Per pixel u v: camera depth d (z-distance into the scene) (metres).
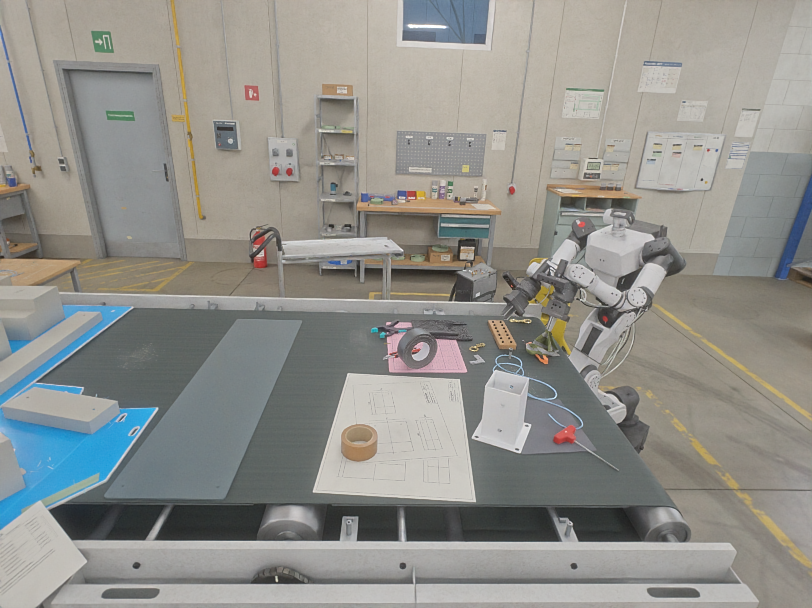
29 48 4.757
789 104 5.163
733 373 3.586
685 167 5.377
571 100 5.082
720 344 4.052
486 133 5.192
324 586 1.017
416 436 1.421
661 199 5.528
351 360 1.841
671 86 5.056
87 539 1.196
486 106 5.085
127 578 1.065
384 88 4.990
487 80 4.987
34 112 4.984
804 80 5.075
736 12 4.808
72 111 5.000
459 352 1.930
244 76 4.909
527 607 1.006
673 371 3.580
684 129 5.233
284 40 4.793
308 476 1.251
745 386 3.413
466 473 1.283
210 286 4.894
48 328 1.974
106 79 4.959
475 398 1.626
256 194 5.377
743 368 3.666
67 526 1.252
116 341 1.915
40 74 4.849
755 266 5.886
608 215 2.099
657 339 4.099
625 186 5.457
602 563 1.089
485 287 4.053
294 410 1.522
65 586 0.995
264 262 5.505
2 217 4.999
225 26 4.731
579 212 5.094
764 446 2.780
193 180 5.298
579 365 2.301
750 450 2.740
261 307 2.389
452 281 5.324
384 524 1.304
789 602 1.871
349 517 1.162
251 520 1.308
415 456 1.338
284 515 1.136
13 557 1.007
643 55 4.937
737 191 5.517
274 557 1.052
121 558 1.040
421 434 1.431
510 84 5.008
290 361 1.816
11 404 1.414
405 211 4.794
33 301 1.887
